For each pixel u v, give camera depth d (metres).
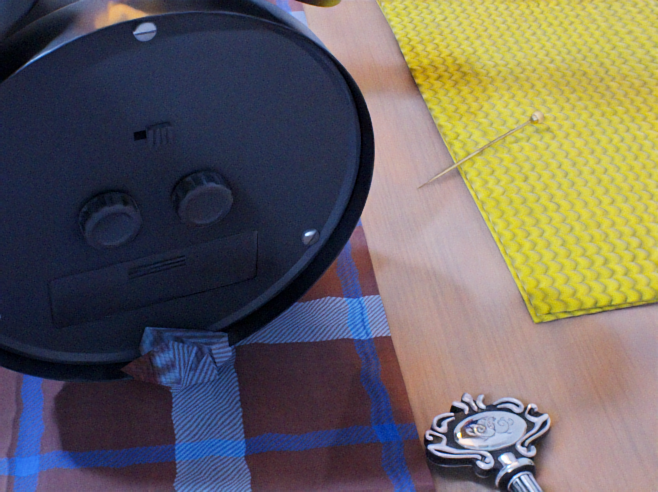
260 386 0.317
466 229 0.379
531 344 0.337
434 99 0.437
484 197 0.388
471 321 0.344
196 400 0.312
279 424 0.308
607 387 0.324
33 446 0.299
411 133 0.424
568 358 0.333
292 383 0.319
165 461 0.296
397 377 0.323
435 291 0.354
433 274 0.361
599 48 0.474
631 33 0.485
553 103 0.438
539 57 0.466
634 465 0.302
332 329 0.338
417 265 0.364
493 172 0.400
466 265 0.365
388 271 0.361
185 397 0.313
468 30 0.481
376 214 0.384
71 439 0.301
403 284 0.356
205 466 0.295
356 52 0.470
